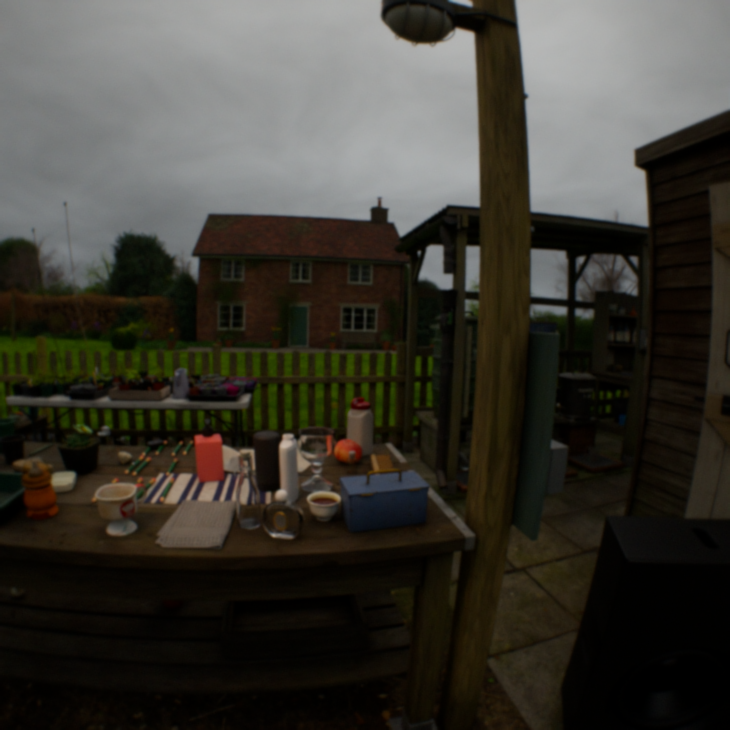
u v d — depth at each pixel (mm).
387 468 1220
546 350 802
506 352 849
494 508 882
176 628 1083
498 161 806
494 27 775
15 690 849
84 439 1050
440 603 889
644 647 789
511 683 1159
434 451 3421
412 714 918
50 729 759
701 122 1363
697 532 907
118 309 17273
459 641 937
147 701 975
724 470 1263
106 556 674
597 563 1047
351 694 1132
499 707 1057
